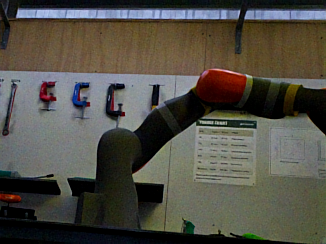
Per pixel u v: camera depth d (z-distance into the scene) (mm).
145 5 3037
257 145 2391
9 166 2561
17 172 2436
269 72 2554
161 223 2334
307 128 2380
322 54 2543
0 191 2520
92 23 2831
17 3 3192
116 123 2549
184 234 1576
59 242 1686
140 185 2239
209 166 2391
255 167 2354
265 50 2601
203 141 2440
